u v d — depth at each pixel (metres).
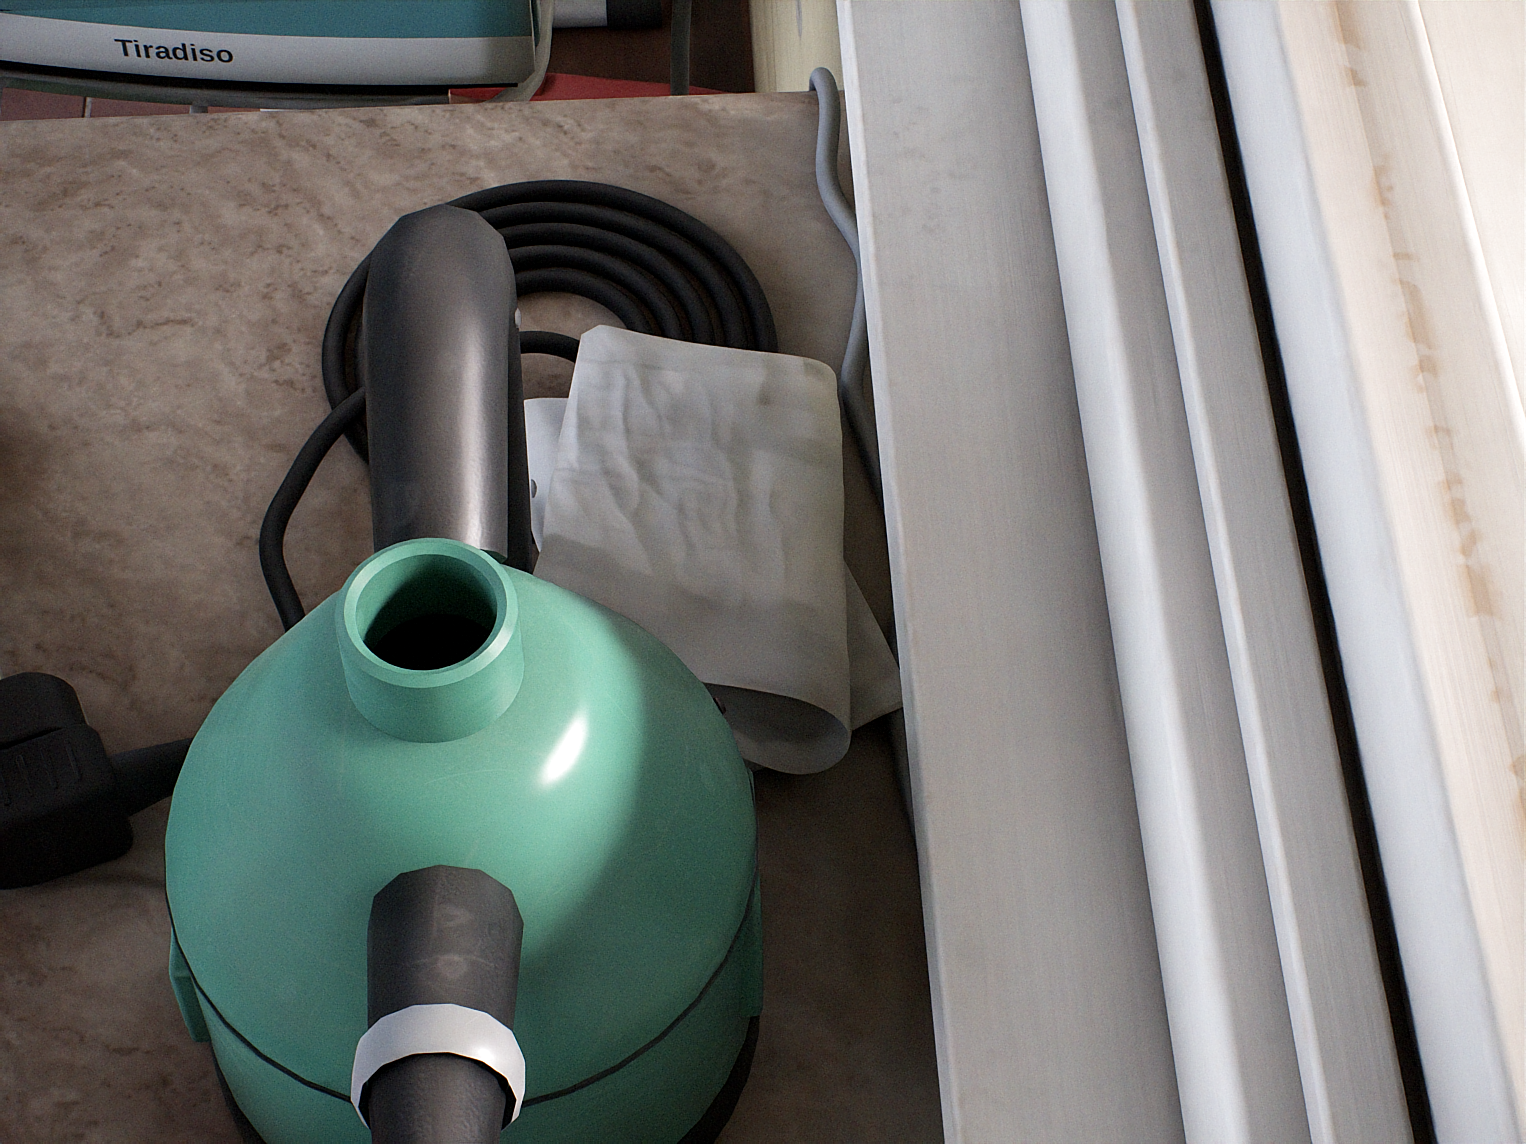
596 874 0.609
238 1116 0.689
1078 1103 0.598
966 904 0.625
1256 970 0.559
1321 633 0.604
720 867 0.637
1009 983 0.614
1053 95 0.718
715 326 0.854
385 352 0.630
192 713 0.777
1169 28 0.686
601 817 0.608
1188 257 0.645
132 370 0.844
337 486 0.820
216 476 0.822
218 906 0.624
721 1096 0.691
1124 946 0.619
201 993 0.639
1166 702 0.596
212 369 0.844
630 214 0.879
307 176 0.887
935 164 0.747
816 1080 0.716
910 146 0.751
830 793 0.762
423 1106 0.552
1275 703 0.579
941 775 0.643
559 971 0.611
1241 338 0.632
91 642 0.790
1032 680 0.657
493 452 0.630
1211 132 0.667
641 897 0.618
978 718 0.651
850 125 0.777
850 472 0.822
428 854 0.594
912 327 0.716
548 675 0.606
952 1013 0.610
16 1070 0.718
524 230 0.867
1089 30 0.704
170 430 0.832
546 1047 0.616
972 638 0.664
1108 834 0.634
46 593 0.799
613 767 0.610
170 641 0.790
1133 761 0.636
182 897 0.636
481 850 0.595
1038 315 0.718
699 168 0.889
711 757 0.645
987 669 0.659
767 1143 0.707
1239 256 0.646
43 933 0.739
